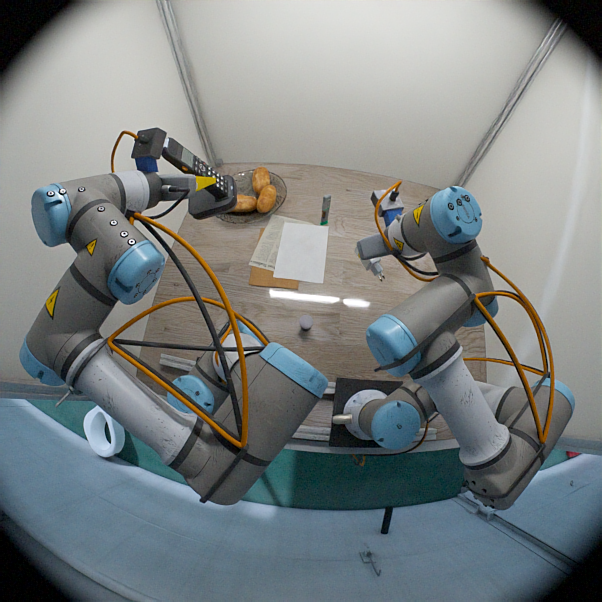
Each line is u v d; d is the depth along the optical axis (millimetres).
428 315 203
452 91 457
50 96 165
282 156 852
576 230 295
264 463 183
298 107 632
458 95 462
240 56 447
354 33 365
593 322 253
